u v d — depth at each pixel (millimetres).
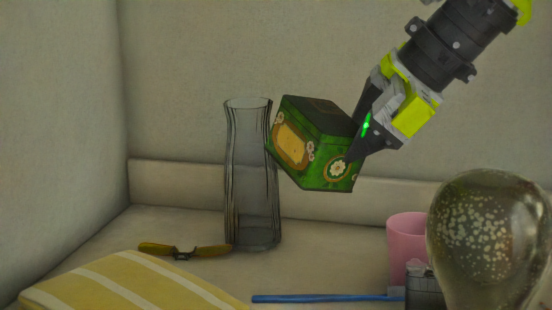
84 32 1107
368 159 1146
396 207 1137
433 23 722
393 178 1136
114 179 1222
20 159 982
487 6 686
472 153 1099
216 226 1176
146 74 1210
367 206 1150
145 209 1247
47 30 1020
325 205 1169
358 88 1118
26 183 998
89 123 1137
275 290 984
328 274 1021
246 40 1145
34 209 1019
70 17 1070
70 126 1088
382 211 1145
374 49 1094
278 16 1120
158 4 1169
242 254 1083
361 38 1095
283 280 1008
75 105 1097
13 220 977
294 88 1146
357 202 1152
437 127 1102
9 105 953
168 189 1241
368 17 1083
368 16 1083
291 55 1132
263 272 1031
